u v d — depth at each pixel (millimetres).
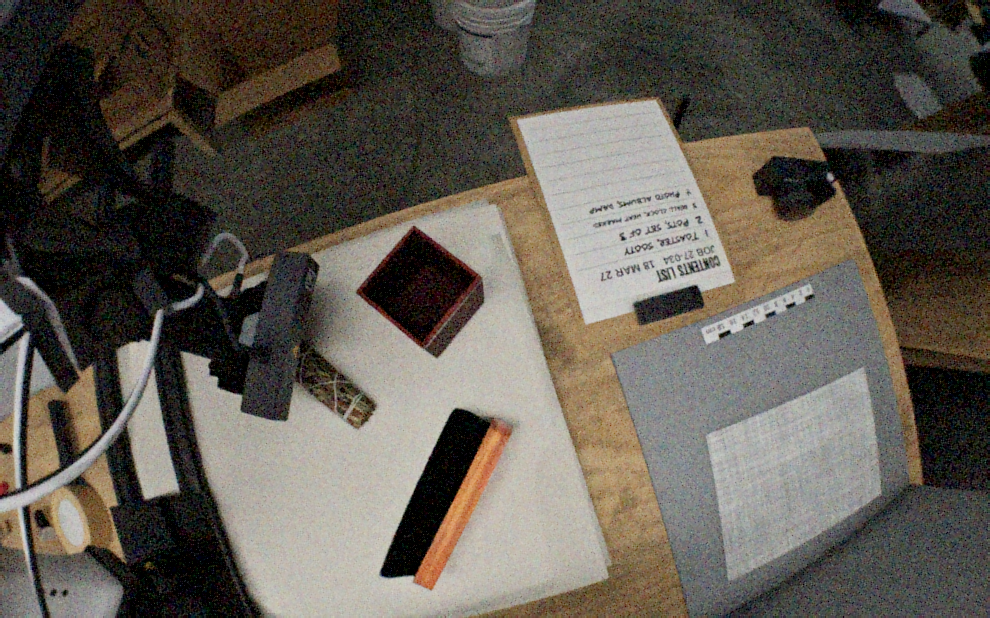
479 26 1270
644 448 475
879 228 1426
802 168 484
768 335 503
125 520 378
